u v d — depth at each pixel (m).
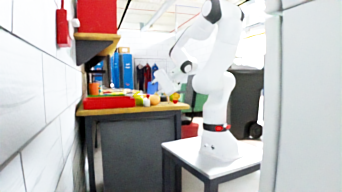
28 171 0.359
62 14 0.687
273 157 0.490
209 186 0.723
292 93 0.431
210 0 0.844
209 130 0.925
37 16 0.455
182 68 1.196
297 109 0.420
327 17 0.340
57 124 0.662
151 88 3.976
